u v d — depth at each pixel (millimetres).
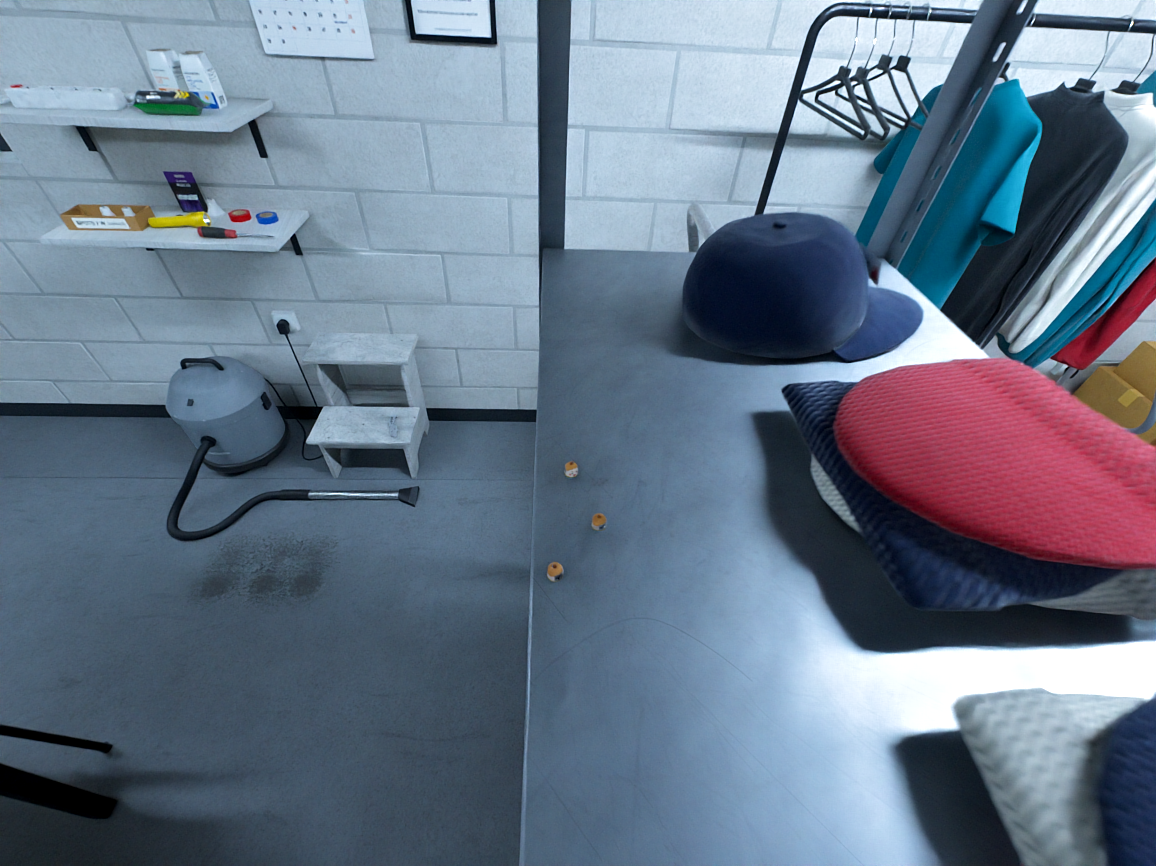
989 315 1468
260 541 1876
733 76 1462
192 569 1782
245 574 1777
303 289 1897
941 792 249
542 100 564
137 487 2030
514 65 1428
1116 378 2124
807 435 394
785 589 325
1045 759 228
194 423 1850
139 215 1509
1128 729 224
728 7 1352
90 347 2050
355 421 2006
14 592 1692
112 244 1475
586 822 234
